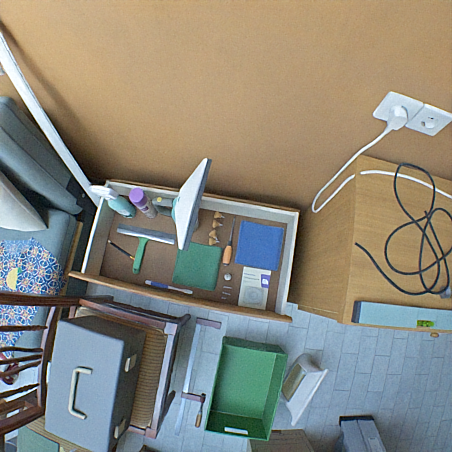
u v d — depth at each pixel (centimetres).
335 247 71.3
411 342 122.0
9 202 74.1
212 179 111.7
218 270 102.1
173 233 106.9
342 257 64.8
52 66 54.6
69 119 80.4
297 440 101.8
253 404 116.1
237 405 116.1
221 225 107.5
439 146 55.6
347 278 58.2
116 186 100.8
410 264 57.9
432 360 118.7
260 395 117.2
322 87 50.0
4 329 57.5
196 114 68.9
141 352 79.7
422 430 108.3
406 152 62.6
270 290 101.2
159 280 102.5
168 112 69.9
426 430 108.0
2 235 95.3
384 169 63.9
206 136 79.2
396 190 62.5
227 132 74.9
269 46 43.1
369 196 62.1
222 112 66.0
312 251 93.5
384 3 28.7
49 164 81.7
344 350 122.6
